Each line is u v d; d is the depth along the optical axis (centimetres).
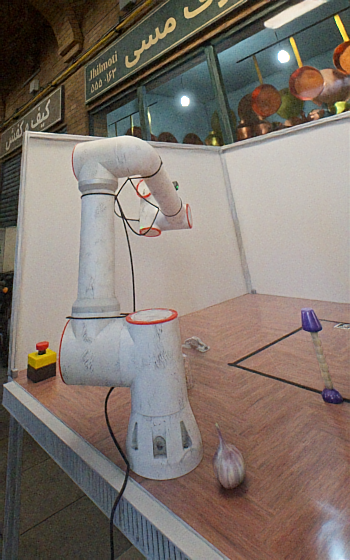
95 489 59.0
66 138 146.3
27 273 117.1
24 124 541.1
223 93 233.4
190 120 489.5
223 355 101.9
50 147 142.1
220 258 173.3
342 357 93.2
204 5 253.4
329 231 152.5
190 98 500.8
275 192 176.4
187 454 57.8
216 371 92.0
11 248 320.0
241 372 90.1
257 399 76.6
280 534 44.5
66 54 451.8
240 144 197.6
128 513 52.1
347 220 147.8
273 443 61.8
